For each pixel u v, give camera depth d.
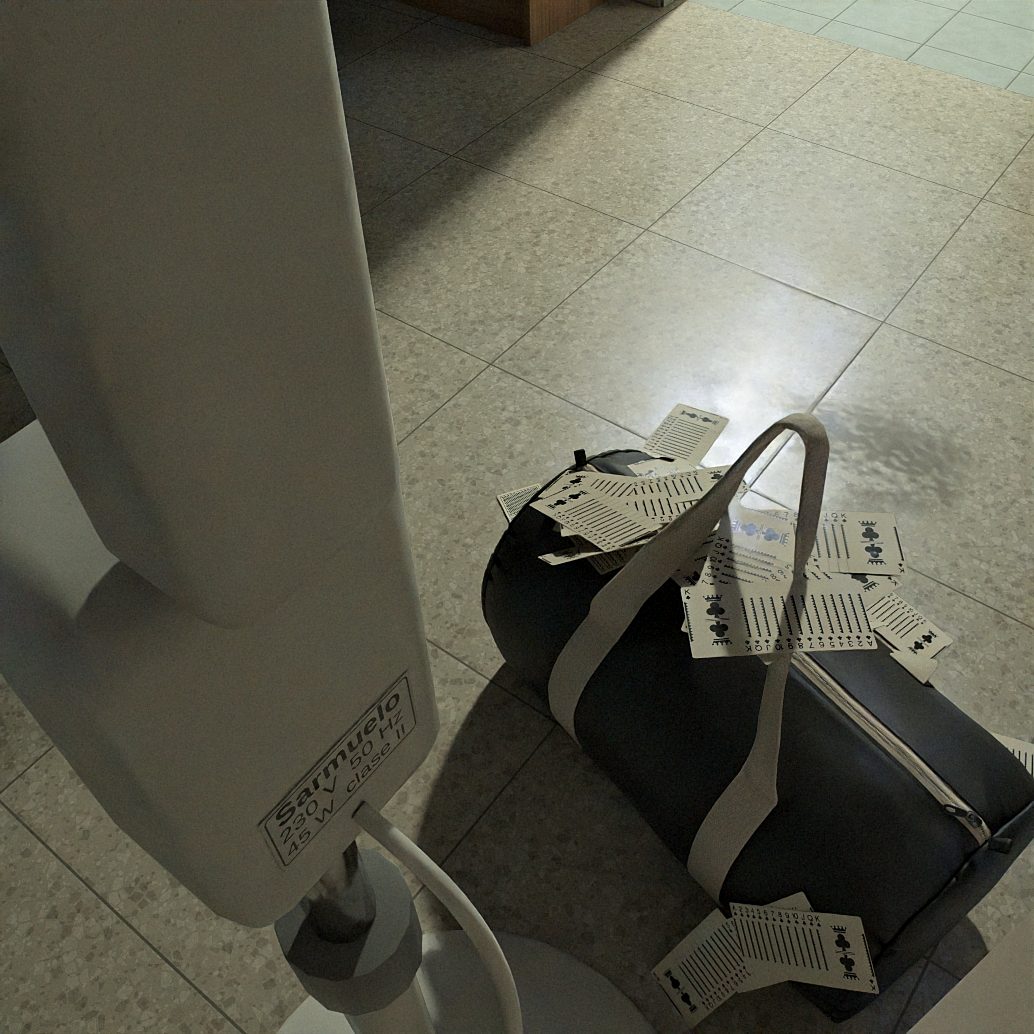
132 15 0.084
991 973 0.462
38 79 0.082
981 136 1.779
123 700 0.153
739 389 1.358
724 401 1.344
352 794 0.227
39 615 0.152
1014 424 1.304
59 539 0.158
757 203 1.650
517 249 1.580
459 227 1.623
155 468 0.116
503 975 0.249
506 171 1.731
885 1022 0.843
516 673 1.077
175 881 0.937
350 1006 0.340
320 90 0.106
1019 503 1.215
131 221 0.094
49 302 0.100
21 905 0.924
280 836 0.208
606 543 0.803
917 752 0.737
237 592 0.135
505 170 1.733
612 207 1.651
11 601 0.155
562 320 1.462
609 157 1.753
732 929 0.790
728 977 0.801
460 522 1.217
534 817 0.971
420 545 1.195
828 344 1.415
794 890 0.740
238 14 0.093
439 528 1.212
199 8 0.089
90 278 0.096
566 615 0.885
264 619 0.169
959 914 0.757
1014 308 1.459
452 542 1.197
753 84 1.918
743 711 0.784
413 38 2.083
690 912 0.908
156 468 0.116
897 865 0.703
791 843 0.742
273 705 0.184
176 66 0.090
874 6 2.142
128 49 0.086
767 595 0.666
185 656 0.157
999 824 0.713
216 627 0.160
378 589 0.196
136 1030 0.852
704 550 0.859
